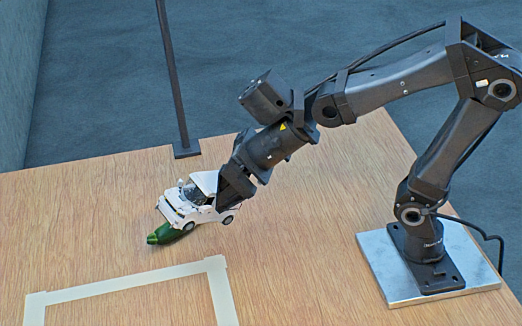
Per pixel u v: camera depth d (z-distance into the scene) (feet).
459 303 4.176
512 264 8.697
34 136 12.050
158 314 4.306
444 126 3.960
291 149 4.126
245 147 4.210
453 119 3.854
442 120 11.375
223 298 4.362
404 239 4.523
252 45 14.157
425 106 11.757
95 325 4.283
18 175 5.636
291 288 4.381
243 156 4.141
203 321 4.228
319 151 5.547
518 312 4.091
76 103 12.849
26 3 14.128
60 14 16.188
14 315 4.415
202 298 4.379
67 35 15.249
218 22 15.178
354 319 4.140
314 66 13.224
